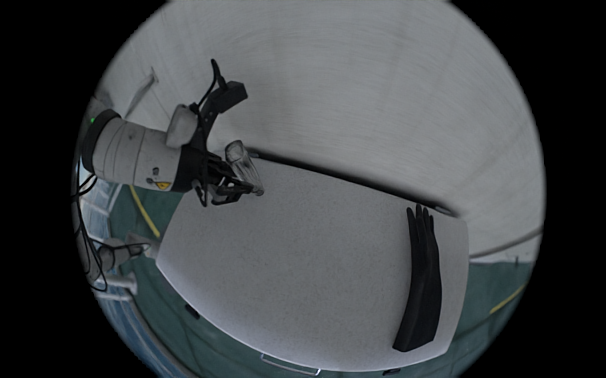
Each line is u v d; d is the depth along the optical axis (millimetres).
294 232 285
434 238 238
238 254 259
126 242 190
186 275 219
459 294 159
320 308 207
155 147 76
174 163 101
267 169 366
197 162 131
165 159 90
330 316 197
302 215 303
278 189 335
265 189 336
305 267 250
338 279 236
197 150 133
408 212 278
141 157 63
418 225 233
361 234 279
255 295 218
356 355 140
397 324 168
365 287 224
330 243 273
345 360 135
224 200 167
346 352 148
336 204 315
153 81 164
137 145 55
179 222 287
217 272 235
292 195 327
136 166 60
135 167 59
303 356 147
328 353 150
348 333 174
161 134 83
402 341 125
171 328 369
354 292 220
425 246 213
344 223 293
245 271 242
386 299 205
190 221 291
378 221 292
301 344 164
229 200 179
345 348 154
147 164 71
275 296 219
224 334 487
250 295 217
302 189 335
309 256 260
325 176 354
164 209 936
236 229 286
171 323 401
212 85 102
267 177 353
